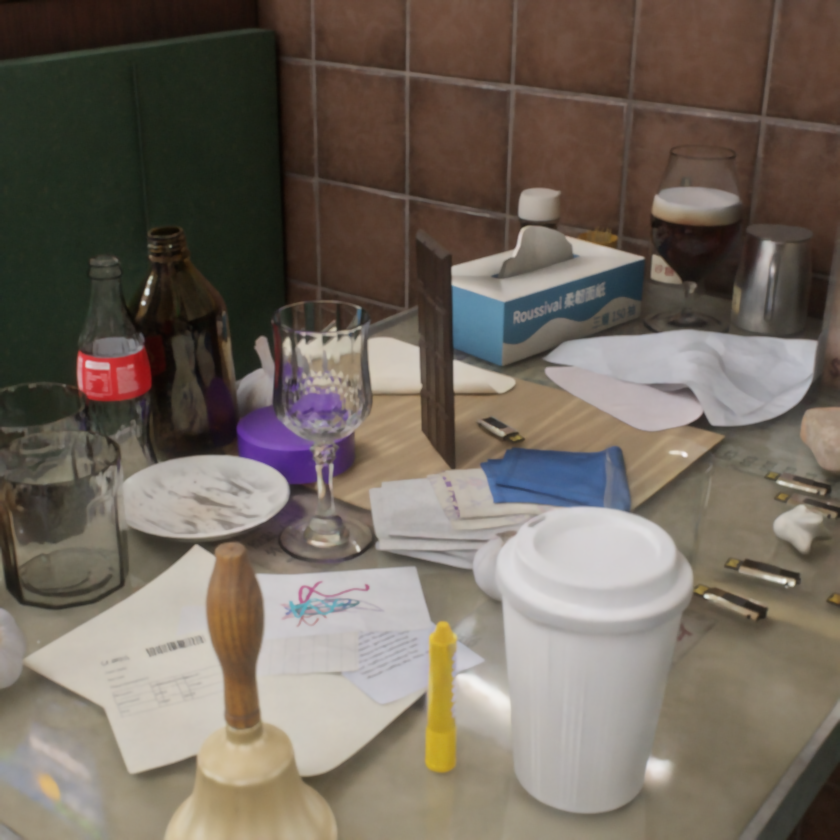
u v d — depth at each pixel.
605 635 0.562
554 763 0.606
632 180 1.402
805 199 1.289
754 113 1.293
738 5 1.266
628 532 0.611
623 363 1.158
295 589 0.803
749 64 1.279
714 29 1.289
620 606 0.562
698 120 1.332
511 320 1.152
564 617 0.559
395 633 0.757
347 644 0.743
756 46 1.268
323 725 0.676
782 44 1.252
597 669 0.571
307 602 0.787
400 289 1.663
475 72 1.482
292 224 1.745
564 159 1.446
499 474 0.924
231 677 0.553
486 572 0.775
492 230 1.540
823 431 0.969
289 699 0.697
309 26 1.613
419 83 1.536
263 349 1.009
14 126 1.352
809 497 0.915
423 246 0.934
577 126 1.422
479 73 1.479
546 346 1.200
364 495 0.920
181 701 0.694
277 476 0.909
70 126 1.410
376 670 0.722
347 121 1.625
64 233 1.439
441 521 0.867
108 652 0.737
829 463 0.951
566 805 0.616
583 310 1.223
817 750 0.661
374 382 1.090
